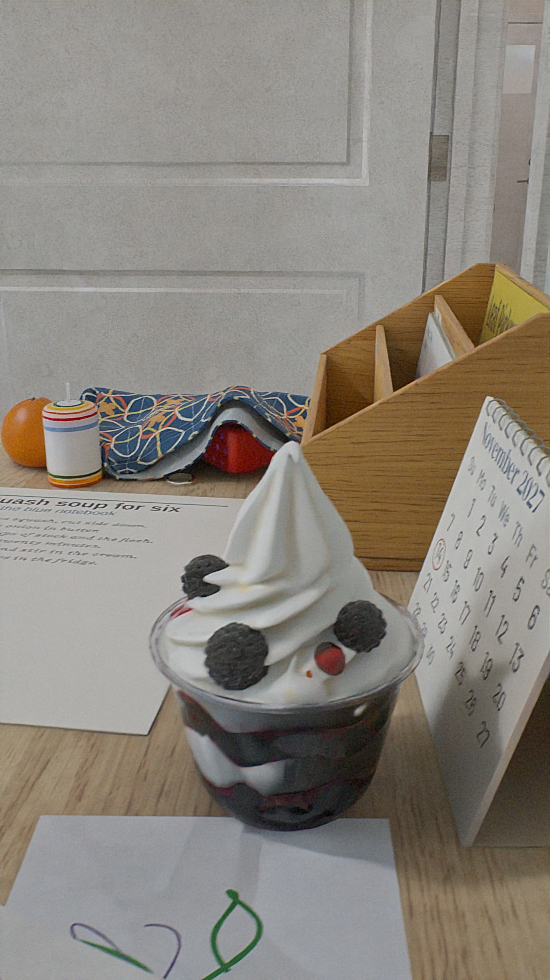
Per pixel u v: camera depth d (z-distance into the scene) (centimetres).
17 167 183.6
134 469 67.5
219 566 32.0
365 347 73.7
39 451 67.7
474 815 30.3
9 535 56.5
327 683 28.3
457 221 183.2
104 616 46.3
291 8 169.5
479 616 34.9
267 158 178.9
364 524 50.8
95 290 190.6
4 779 34.1
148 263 187.4
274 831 31.4
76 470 64.7
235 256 185.7
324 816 30.7
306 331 190.2
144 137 179.2
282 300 188.3
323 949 26.7
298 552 28.9
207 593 31.6
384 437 49.0
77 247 187.3
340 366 74.4
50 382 198.0
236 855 30.3
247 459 67.2
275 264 185.7
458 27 172.1
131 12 171.6
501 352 46.8
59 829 31.5
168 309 190.7
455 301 71.8
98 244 186.8
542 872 29.6
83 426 64.0
